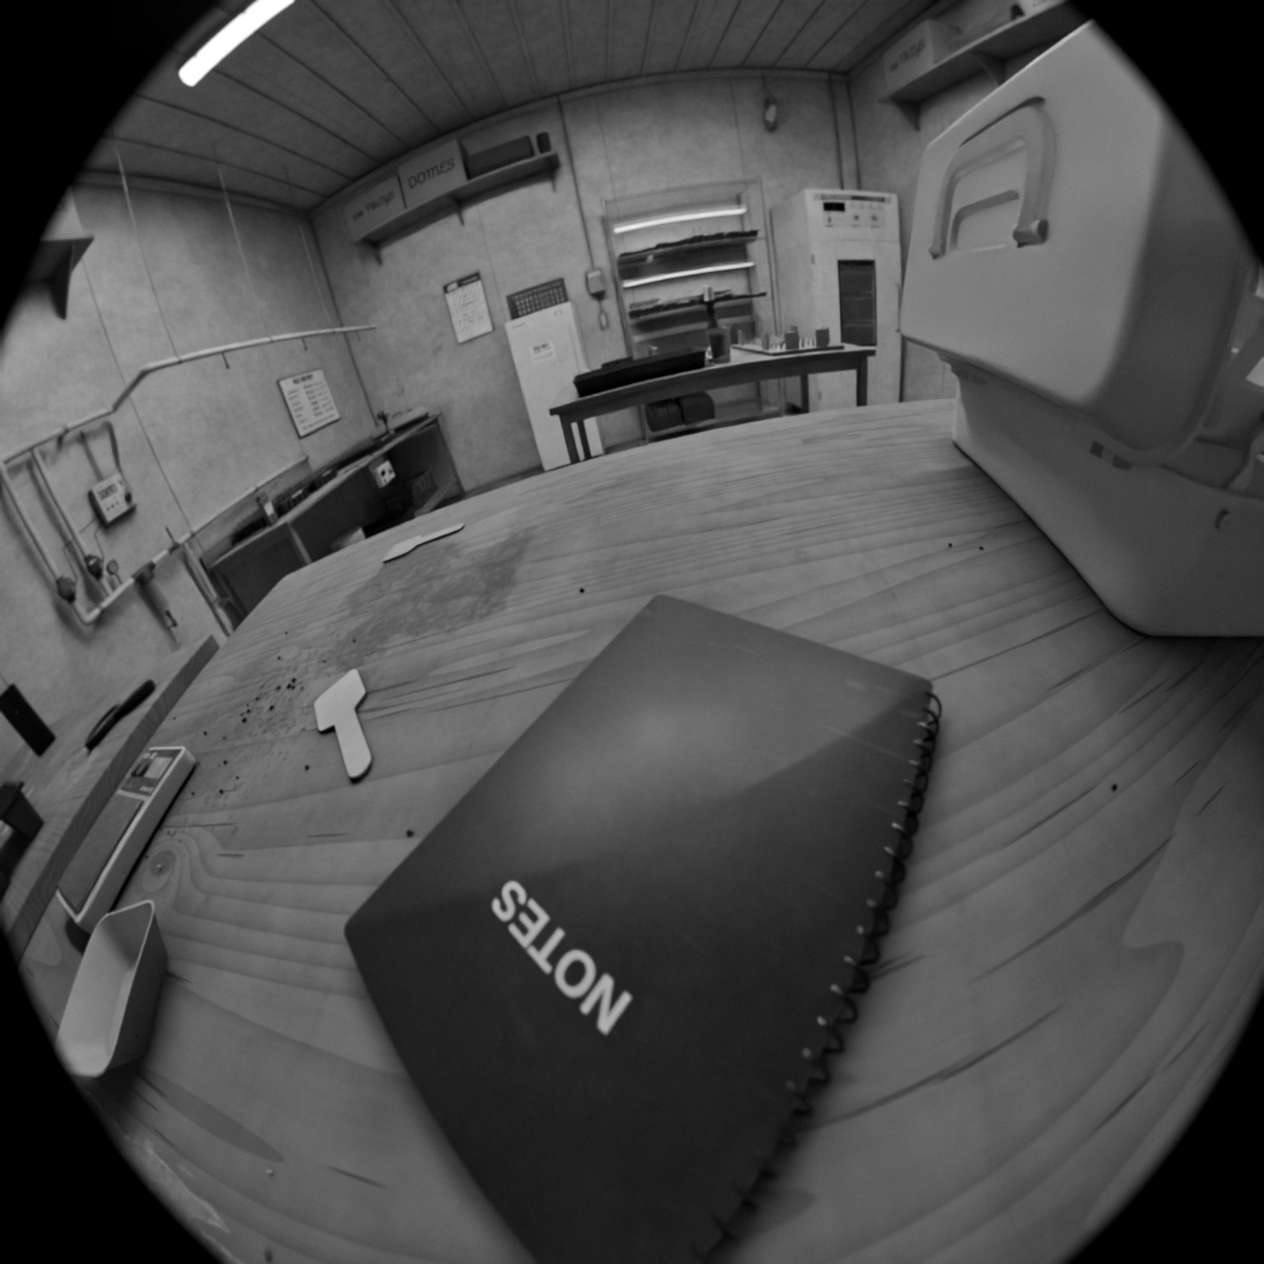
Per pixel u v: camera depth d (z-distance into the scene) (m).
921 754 0.136
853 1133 0.063
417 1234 0.051
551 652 0.231
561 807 0.142
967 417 0.307
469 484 3.967
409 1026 0.089
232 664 0.342
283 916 0.129
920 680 0.147
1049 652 0.148
